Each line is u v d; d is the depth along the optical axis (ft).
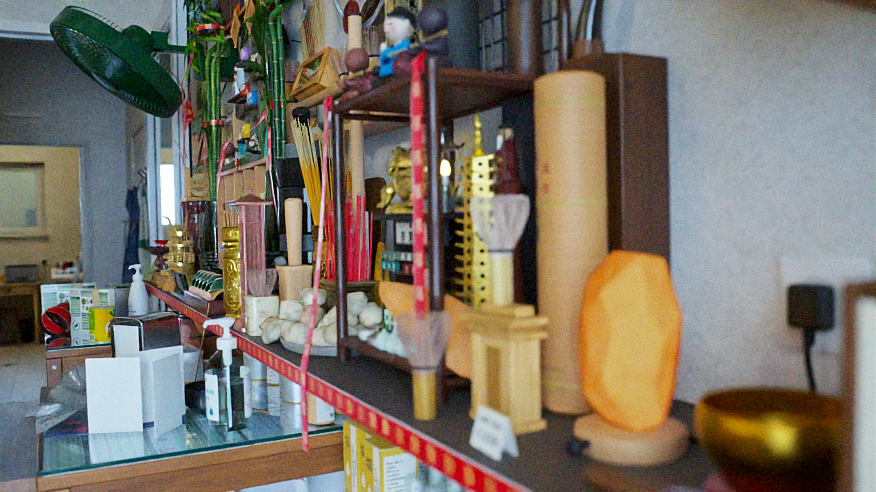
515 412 2.238
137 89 7.361
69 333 7.615
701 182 2.479
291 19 6.440
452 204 3.036
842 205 2.031
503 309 2.303
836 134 2.040
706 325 2.478
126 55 6.971
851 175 2.004
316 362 3.434
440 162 2.570
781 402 1.758
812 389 2.035
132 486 3.481
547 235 2.432
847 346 1.104
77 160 30.339
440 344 2.578
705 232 2.471
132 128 18.260
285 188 4.725
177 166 9.285
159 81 7.246
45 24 11.141
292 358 3.547
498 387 2.297
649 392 1.909
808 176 2.122
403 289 2.842
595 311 1.983
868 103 1.953
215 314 5.279
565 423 2.325
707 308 2.473
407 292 2.821
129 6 11.800
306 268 4.417
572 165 2.378
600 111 2.410
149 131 11.677
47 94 19.027
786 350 2.205
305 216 4.685
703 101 2.459
